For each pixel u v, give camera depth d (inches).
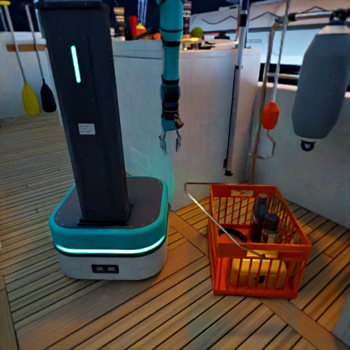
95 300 37.36
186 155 52.84
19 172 75.30
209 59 47.42
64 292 38.63
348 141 46.40
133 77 54.44
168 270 42.15
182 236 49.54
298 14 45.51
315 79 39.33
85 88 28.05
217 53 48.01
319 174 52.35
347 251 45.49
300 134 44.63
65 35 25.77
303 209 57.08
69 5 24.61
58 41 26.04
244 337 32.41
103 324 34.14
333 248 46.19
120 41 54.89
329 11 41.71
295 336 32.44
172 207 56.64
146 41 47.49
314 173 53.13
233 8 100.84
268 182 63.08
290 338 32.23
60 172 75.01
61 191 65.27
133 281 40.27
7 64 124.54
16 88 130.15
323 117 40.99
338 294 37.77
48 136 104.67
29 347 31.65
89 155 31.65
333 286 39.01
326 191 52.17
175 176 53.17
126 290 38.81
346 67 37.78
